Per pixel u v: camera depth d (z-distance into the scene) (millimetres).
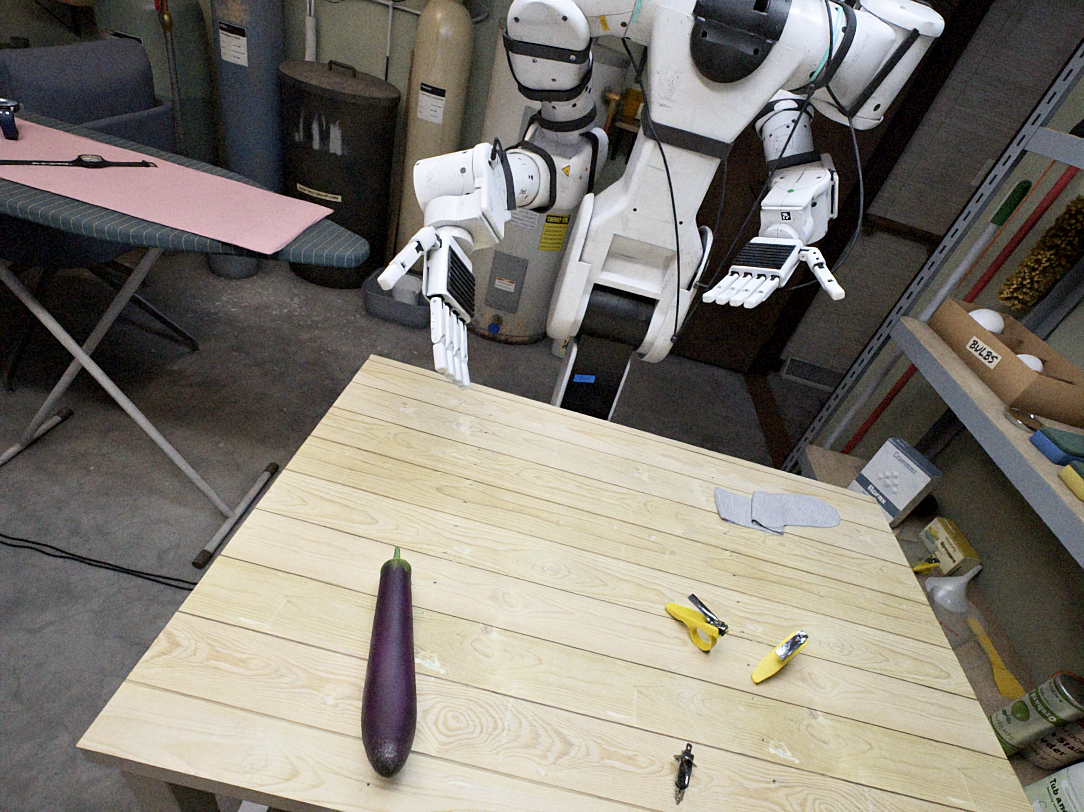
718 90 707
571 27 674
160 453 1614
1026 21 2091
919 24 669
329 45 2406
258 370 2005
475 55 2366
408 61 2408
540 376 2448
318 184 2281
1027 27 2101
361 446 753
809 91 699
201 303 2233
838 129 2232
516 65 756
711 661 630
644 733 547
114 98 1487
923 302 1734
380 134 2263
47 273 1697
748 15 650
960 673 709
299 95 2097
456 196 646
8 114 969
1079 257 1255
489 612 607
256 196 1071
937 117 2307
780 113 913
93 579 1289
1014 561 1212
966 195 2467
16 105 984
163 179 1026
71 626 1201
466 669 552
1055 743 901
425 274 618
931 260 1229
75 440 1574
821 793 545
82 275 2177
